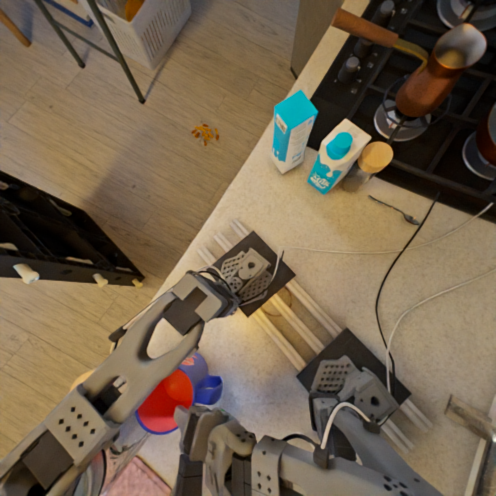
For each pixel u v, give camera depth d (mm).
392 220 517
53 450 206
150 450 449
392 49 563
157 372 219
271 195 540
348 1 628
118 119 1645
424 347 466
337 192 535
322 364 427
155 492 434
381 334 450
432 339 469
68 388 1322
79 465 209
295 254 509
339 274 498
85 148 1608
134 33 1489
